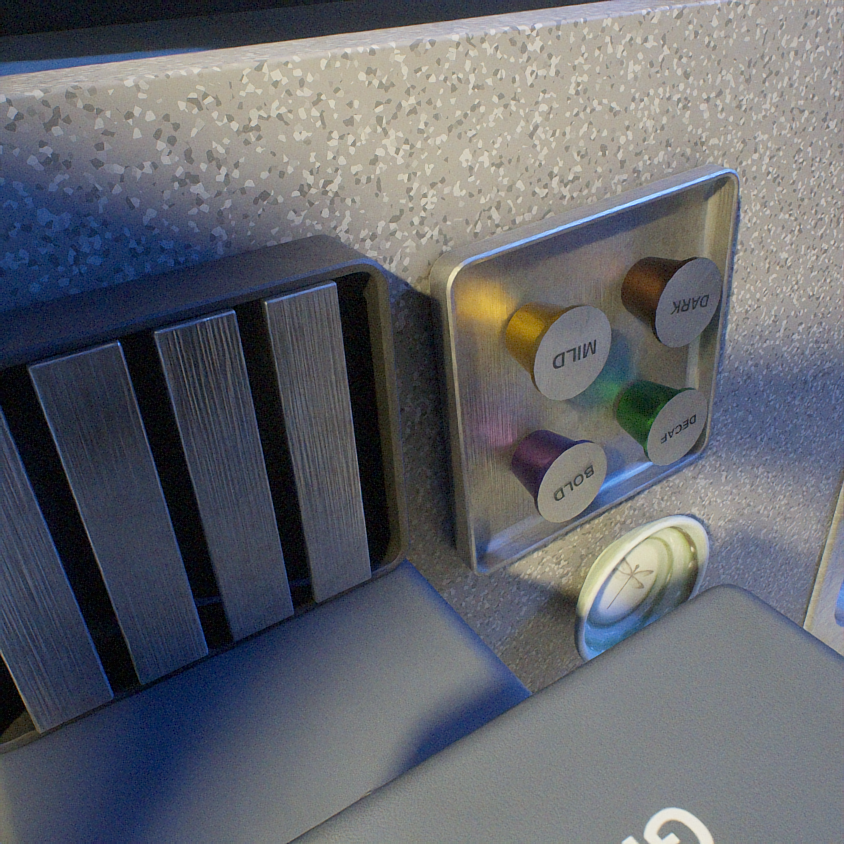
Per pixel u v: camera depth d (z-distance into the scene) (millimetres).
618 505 411
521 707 117
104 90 203
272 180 237
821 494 540
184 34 720
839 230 415
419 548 342
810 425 489
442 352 291
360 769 219
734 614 129
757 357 424
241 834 205
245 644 261
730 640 124
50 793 218
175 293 209
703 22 304
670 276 309
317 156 242
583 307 289
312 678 247
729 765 106
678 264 311
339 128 242
